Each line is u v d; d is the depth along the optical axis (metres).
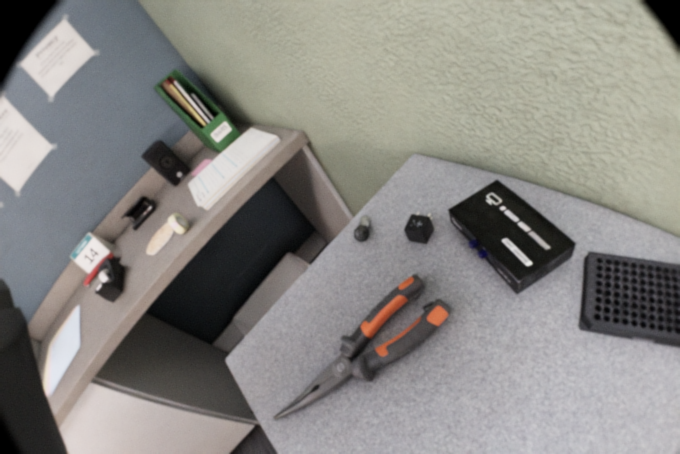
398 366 0.297
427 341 0.299
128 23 0.740
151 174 1.020
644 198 0.238
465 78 0.304
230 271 1.455
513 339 0.261
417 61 0.331
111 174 0.933
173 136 1.032
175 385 0.967
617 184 0.256
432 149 0.455
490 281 0.305
